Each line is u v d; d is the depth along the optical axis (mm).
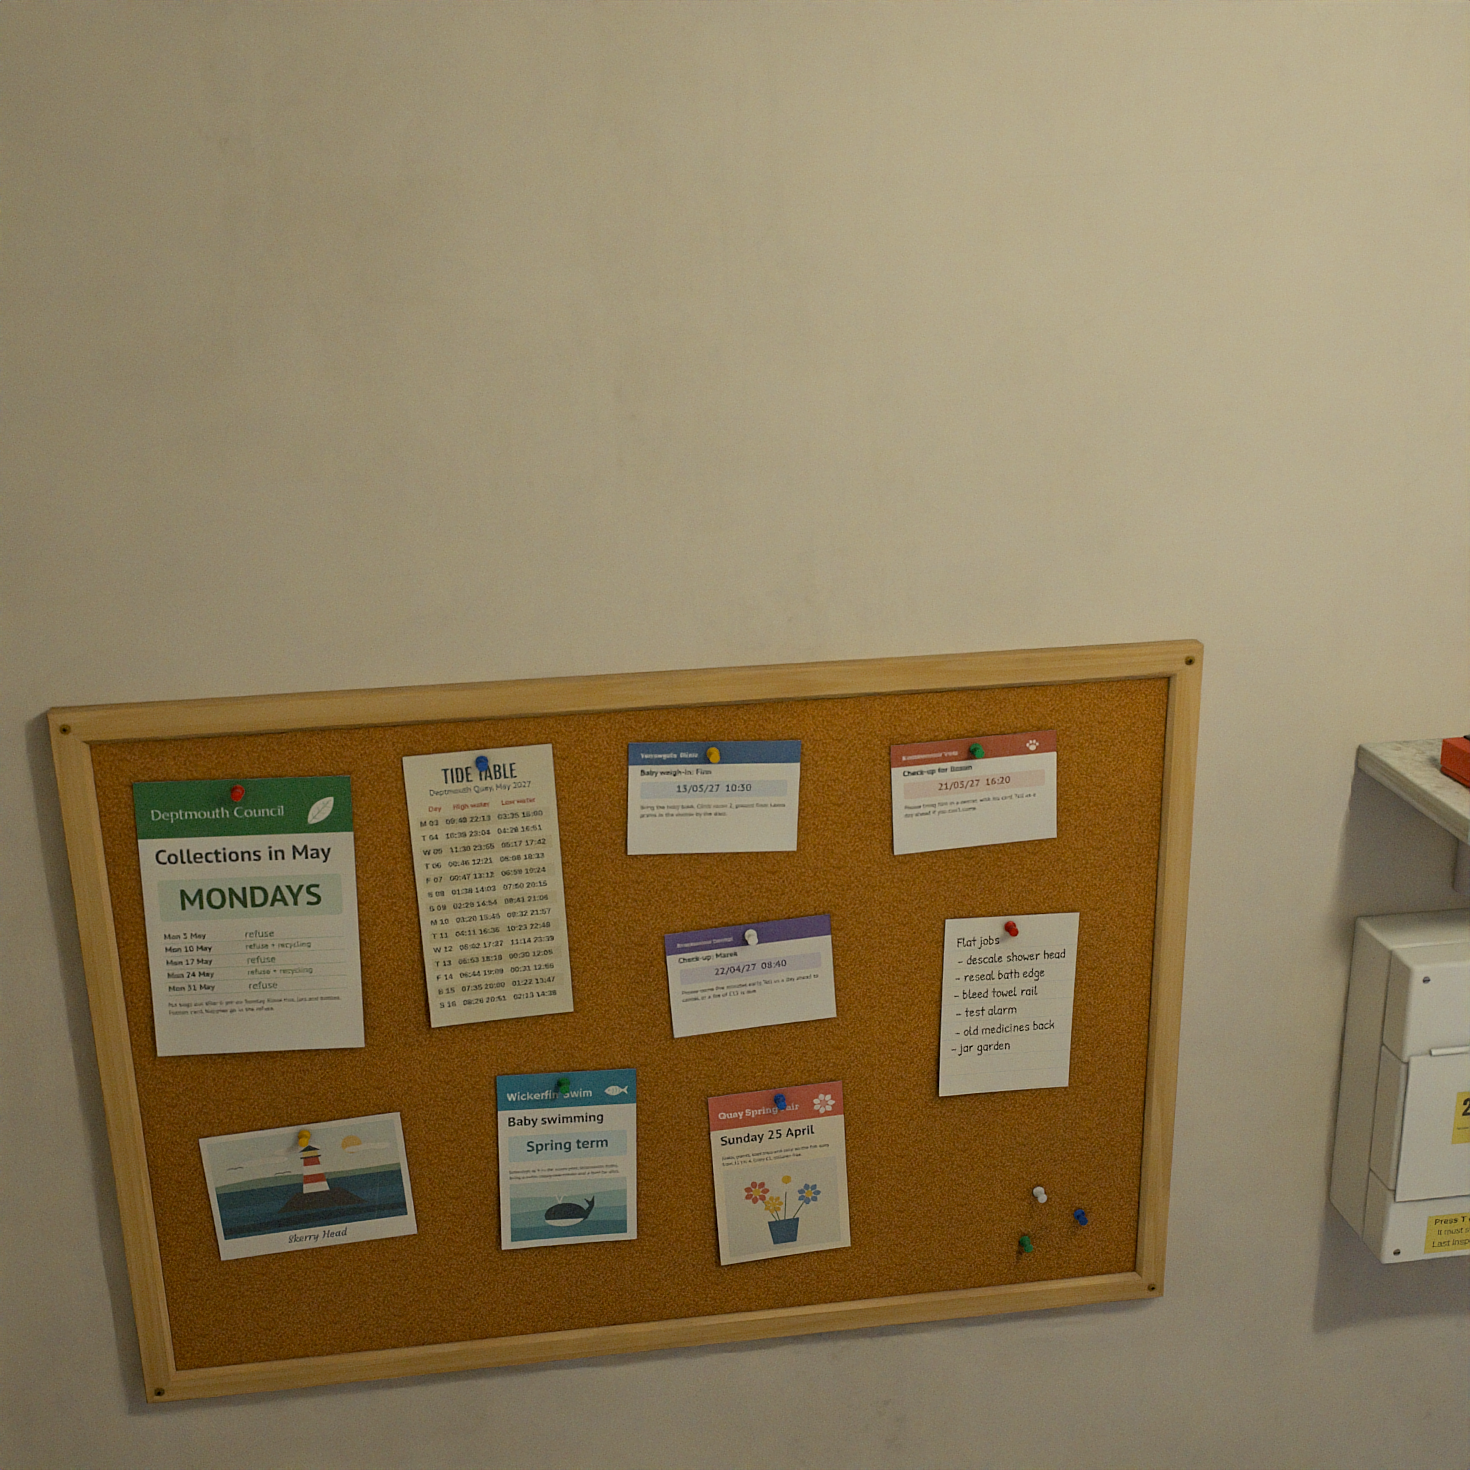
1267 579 1409
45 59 1181
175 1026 1383
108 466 1264
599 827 1384
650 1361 1552
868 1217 1524
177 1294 1457
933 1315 1556
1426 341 1368
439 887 1379
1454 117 1319
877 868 1426
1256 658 1429
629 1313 1521
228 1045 1393
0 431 1247
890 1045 1476
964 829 1424
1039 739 1409
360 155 1225
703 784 1383
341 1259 1467
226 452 1272
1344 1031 1546
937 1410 1609
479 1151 1455
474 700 1333
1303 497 1393
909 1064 1484
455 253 1253
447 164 1234
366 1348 1496
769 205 1271
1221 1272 1606
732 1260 1512
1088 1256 1566
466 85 1220
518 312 1270
